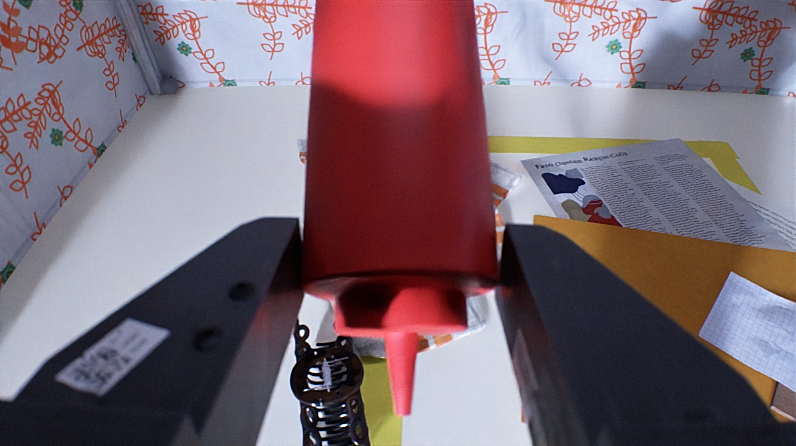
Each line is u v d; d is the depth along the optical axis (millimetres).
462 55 130
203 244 438
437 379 337
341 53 126
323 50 133
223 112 609
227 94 644
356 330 114
